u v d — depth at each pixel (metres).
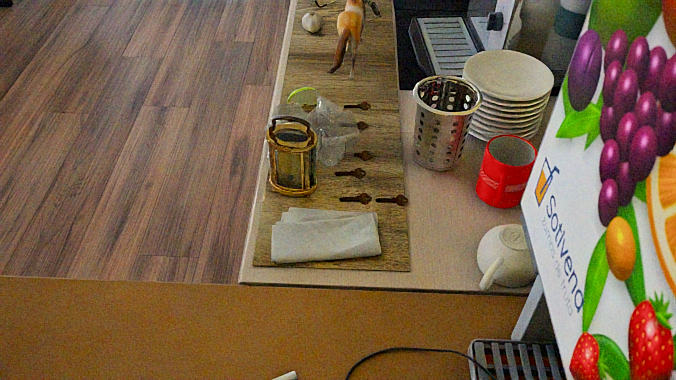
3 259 1.793
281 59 1.263
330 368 0.749
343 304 0.819
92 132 2.233
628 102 0.371
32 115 2.300
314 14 1.313
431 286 0.844
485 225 0.931
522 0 1.044
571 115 0.464
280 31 2.799
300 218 0.923
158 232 1.884
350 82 1.202
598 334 0.401
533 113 1.012
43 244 1.838
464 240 0.908
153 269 1.778
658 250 0.330
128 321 0.792
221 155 2.155
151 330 0.783
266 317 0.801
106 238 1.861
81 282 0.836
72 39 2.707
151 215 1.936
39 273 1.758
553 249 0.492
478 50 1.244
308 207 0.947
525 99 0.981
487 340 0.732
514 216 0.946
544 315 0.691
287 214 0.929
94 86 2.447
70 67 2.544
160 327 0.787
